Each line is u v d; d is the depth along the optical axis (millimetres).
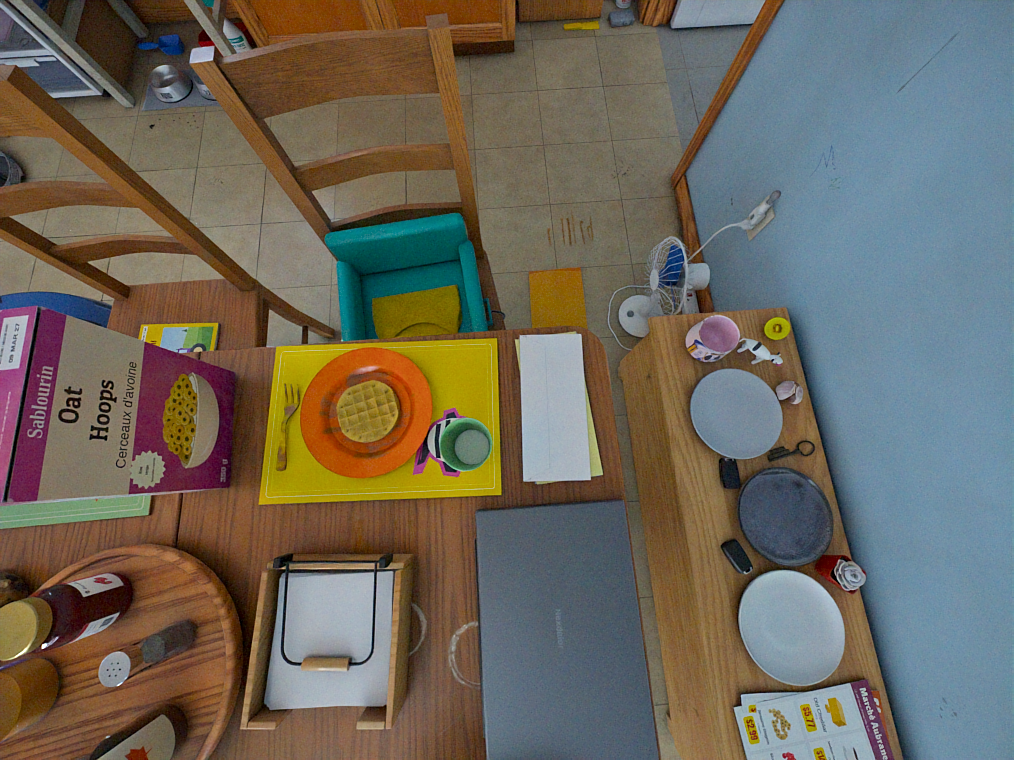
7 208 720
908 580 739
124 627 510
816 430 897
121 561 529
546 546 541
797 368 932
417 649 531
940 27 623
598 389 616
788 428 898
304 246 1525
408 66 578
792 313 988
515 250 1515
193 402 535
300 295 1475
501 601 525
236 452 596
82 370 399
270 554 561
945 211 634
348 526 570
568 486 581
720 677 781
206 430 552
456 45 1706
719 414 899
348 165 718
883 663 804
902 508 741
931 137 647
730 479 856
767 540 833
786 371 930
